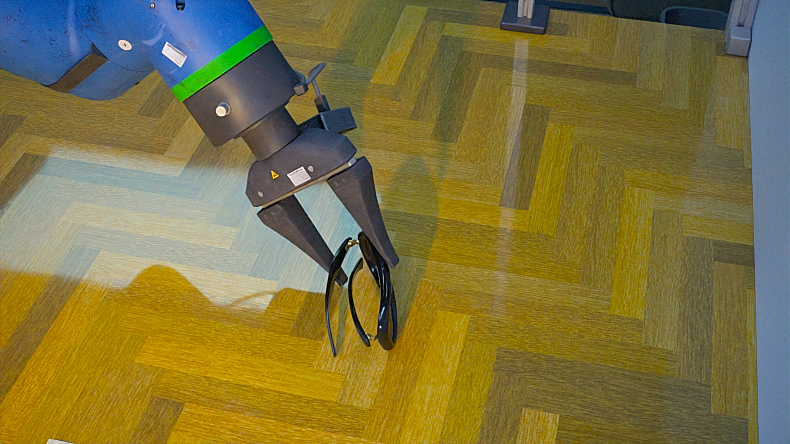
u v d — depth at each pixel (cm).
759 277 97.5
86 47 90.5
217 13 85.5
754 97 118.7
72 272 101.7
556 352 93.2
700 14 258.2
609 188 110.4
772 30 112.8
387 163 114.0
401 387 90.4
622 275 100.5
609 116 120.2
